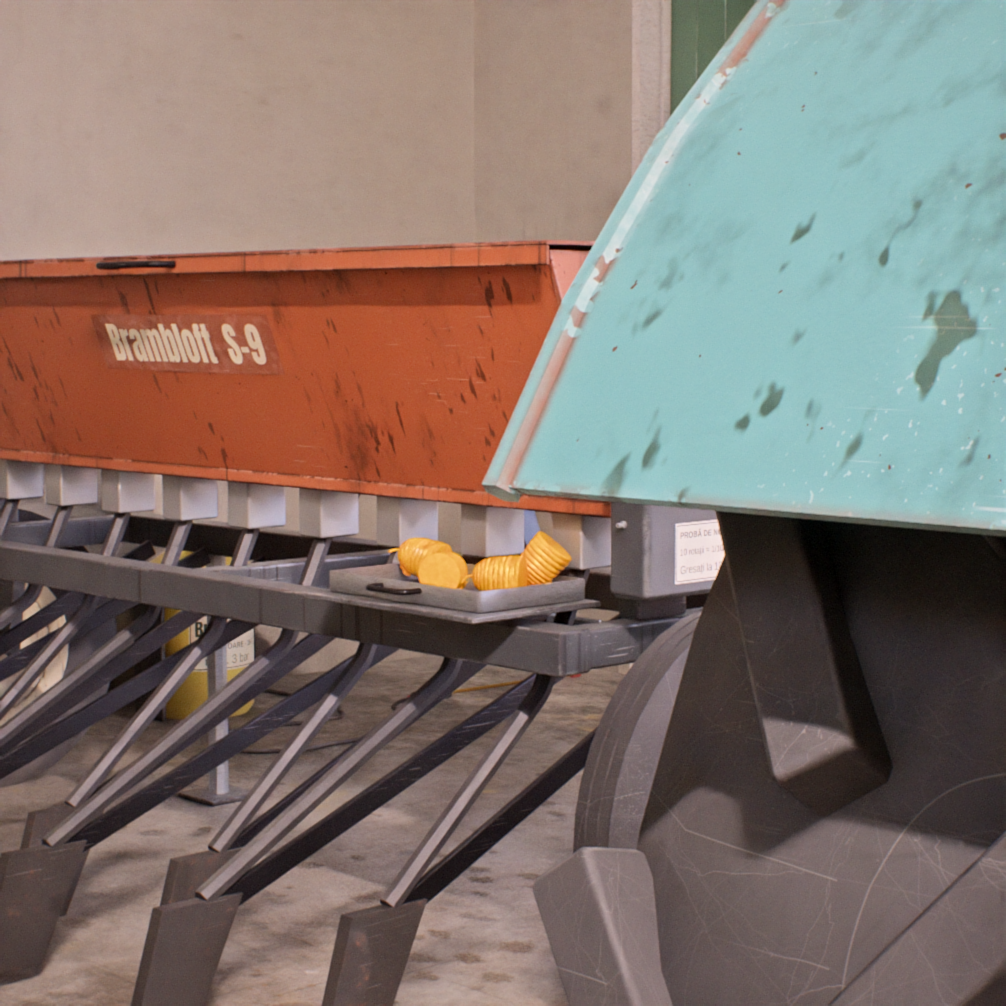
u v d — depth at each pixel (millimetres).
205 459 3557
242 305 3291
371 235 5843
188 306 3398
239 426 3442
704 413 758
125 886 3633
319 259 3066
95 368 3684
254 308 3271
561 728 5014
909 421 694
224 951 3265
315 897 3566
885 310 725
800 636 779
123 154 5284
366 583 2962
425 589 2870
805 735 754
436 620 2964
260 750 4724
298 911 3482
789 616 787
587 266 840
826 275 754
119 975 3147
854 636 791
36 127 5113
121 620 5367
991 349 686
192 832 4014
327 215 5734
